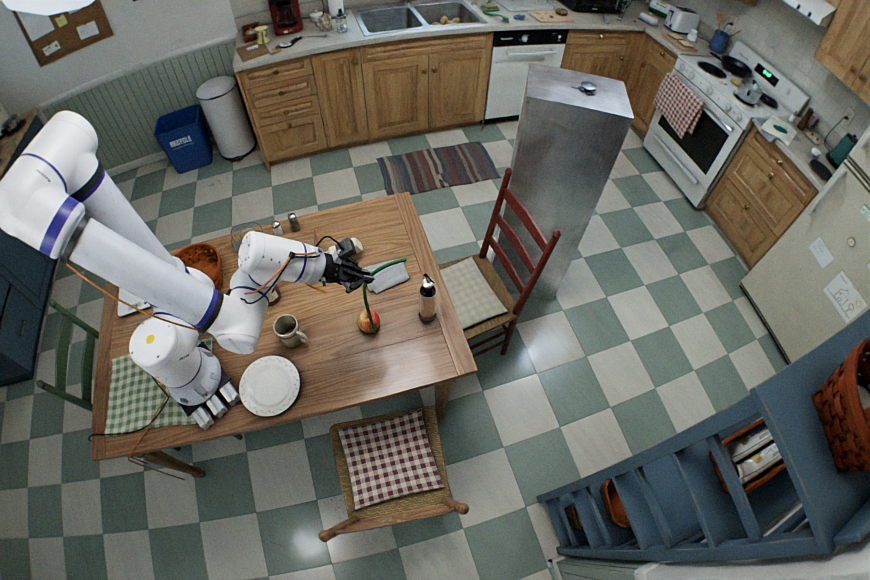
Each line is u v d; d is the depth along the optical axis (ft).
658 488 3.345
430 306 4.411
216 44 8.252
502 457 6.207
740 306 7.710
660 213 9.111
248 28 8.024
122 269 2.367
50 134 2.022
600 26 8.502
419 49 8.197
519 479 6.013
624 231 8.758
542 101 4.456
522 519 5.676
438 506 4.064
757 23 7.144
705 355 7.108
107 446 3.771
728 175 7.963
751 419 2.611
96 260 2.248
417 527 5.626
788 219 6.667
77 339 7.124
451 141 10.310
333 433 4.965
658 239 8.660
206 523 5.483
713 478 2.397
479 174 9.608
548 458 6.183
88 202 2.421
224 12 7.712
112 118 8.619
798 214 6.403
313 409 4.146
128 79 8.019
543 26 8.245
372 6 8.614
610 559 3.911
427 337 4.614
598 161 4.970
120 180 9.784
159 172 9.872
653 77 9.270
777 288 6.843
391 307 4.817
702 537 2.657
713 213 8.732
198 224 8.798
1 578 4.254
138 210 9.106
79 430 6.099
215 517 5.550
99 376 4.221
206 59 8.479
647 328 7.440
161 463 4.732
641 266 8.239
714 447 2.137
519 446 6.298
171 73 8.396
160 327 3.401
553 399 6.718
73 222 2.090
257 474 5.972
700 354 7.122
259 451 6.176
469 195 9.242
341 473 4.698
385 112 9.331
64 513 5.226
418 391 6.803
